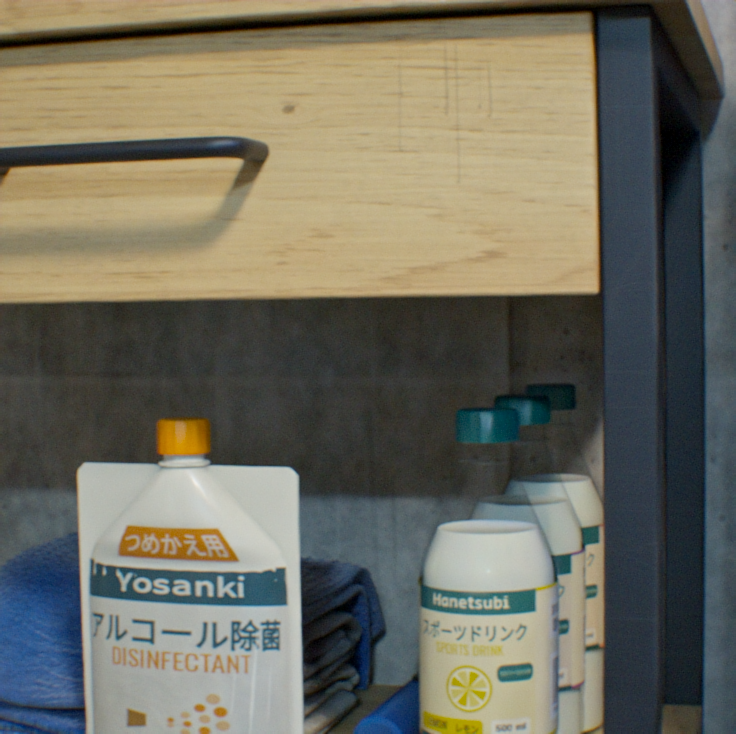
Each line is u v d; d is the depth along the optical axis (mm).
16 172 786
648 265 716
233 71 755
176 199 765
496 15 724
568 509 901
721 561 1105
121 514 849
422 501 1158
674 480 1061
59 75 778
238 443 1191
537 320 1132
